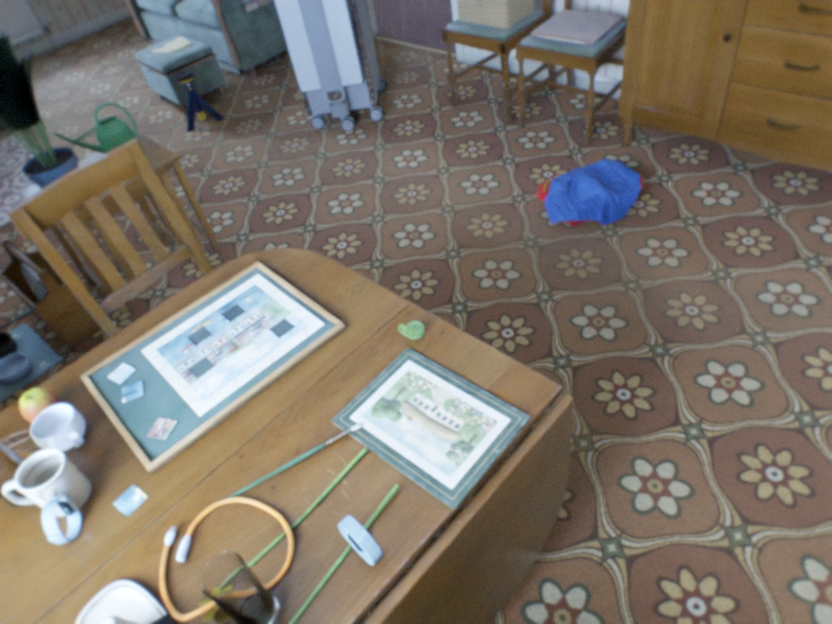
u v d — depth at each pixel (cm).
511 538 117.4
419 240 265.3
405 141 327.4
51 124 414.3
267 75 418.7
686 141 288.4
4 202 344.1
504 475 101.4
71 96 445.0
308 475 104.3
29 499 105.6
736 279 221.8
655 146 289.2
